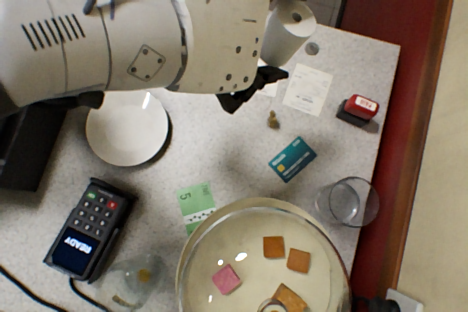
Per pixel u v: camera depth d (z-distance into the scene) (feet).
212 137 1.977
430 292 1.221
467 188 1.182
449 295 1.121
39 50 0.537
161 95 2.016
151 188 1.924
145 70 0.690
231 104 1.094
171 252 1.867
